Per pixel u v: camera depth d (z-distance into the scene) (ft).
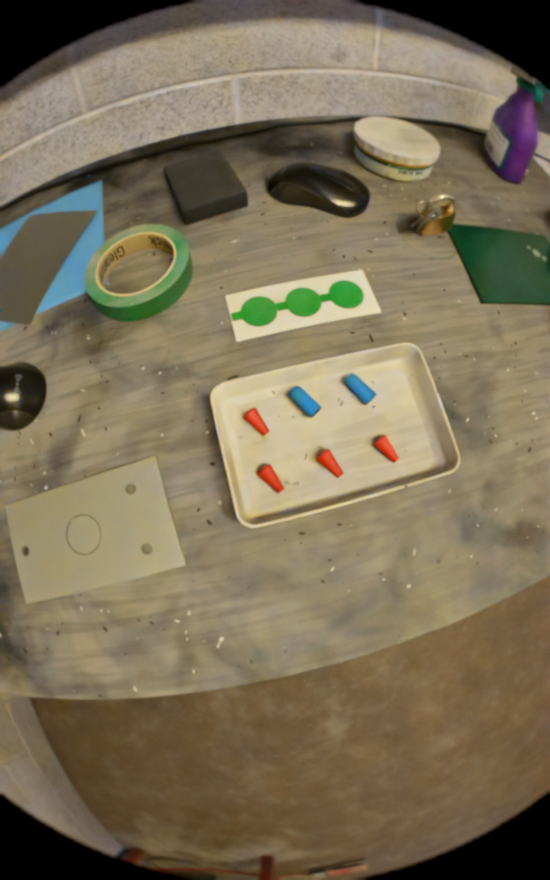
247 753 3.269
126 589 1.028
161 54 1.039
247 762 3.234
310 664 0.970
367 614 1.004
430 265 1.297
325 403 1.153
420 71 1.284
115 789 3.040
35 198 1.484
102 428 1.151
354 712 3.387
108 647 0.981
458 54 1.049
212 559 1.050
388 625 0.993
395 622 0.995
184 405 1.165
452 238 1.325
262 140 1.518
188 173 1.344
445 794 2.945
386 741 3.266
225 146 1.509
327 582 1.030
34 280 1.313
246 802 3.057
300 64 1.267
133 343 1.225
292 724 3.367
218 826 2.915
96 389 1.186
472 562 1.030
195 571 1.042
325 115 1.596
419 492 1.088
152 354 1.212
